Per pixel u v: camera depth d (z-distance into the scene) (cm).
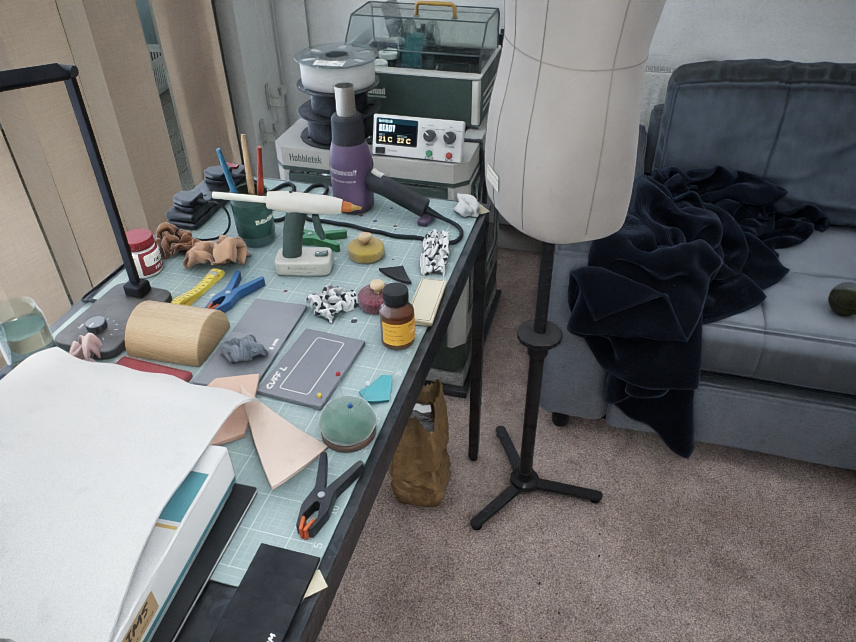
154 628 68.7
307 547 78.7
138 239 119.4
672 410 173.2
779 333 160.4
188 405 85.0
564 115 106.4
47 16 135.1
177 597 73.0
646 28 100.1
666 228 163.2
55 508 69.7
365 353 105.5
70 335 107.3
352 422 88.2
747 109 184.8
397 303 101.4
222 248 119.8
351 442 88.3
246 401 89.6
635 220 162.9
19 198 135.0
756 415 169.7
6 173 131.4
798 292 171.4
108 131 157.8
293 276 122.3
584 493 174.9
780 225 190.5
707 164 193.0
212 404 85.9
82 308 115.7
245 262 126.2
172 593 71.3
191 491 74.9
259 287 119.3
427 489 168.8
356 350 104.8
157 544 69.9
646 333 154.5
